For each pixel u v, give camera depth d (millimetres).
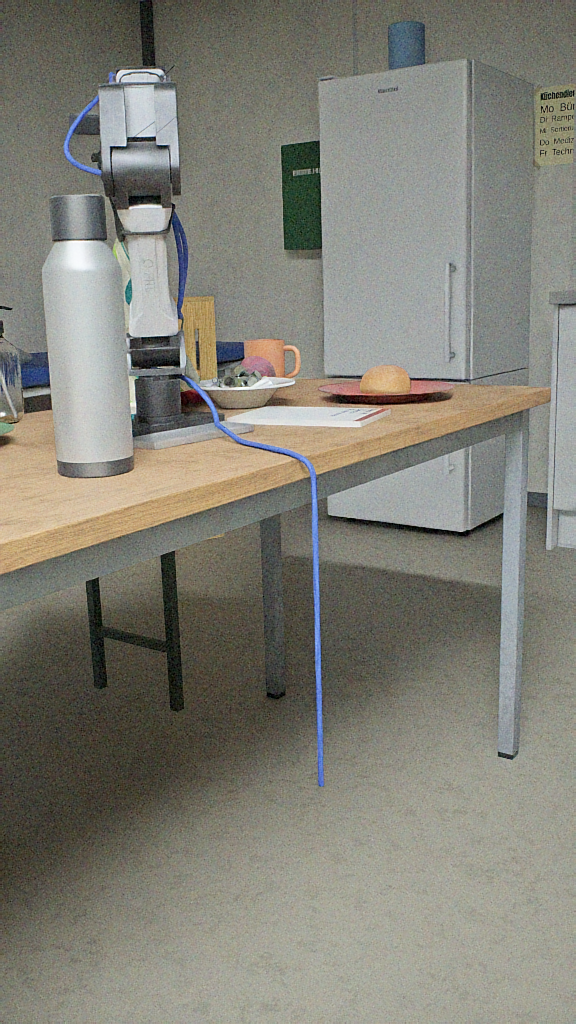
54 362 1038
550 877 1563
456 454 3543
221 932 1455
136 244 1194
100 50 4572
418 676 2395
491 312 3596
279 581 2234
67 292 1009
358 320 3661
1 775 1957
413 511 3697
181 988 1336
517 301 3790
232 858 1648
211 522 1077
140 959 1398
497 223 3558
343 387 1756
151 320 1279
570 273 3802
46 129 4366
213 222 4800
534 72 3757
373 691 2315
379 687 2337
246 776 1928
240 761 1991
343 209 3598
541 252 3895
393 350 3602
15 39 4167
